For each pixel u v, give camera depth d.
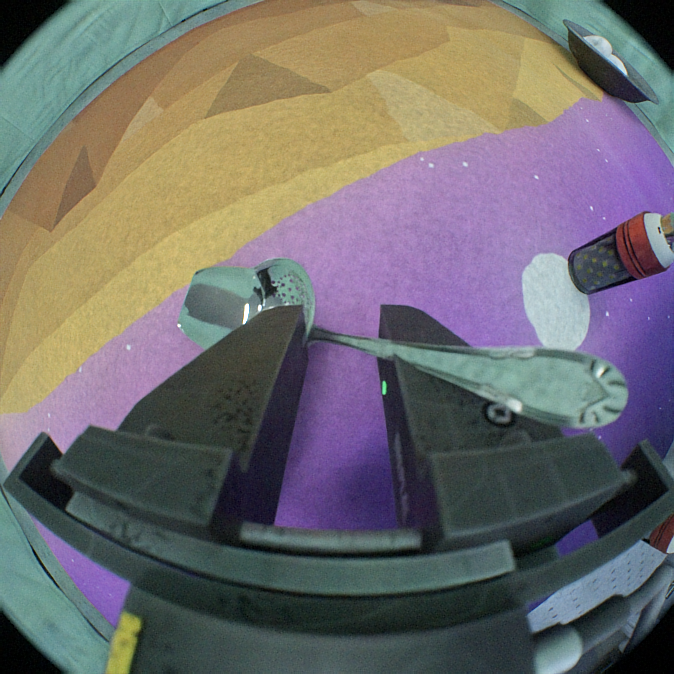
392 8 0.150
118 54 0.173
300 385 0.094
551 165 0.130
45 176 0.159
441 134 0.132
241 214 0.136
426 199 0.128
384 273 0.129
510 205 0.129
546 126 0.130
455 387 0.058
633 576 0.094
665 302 0.116
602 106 0.131
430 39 0.144
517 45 0.141
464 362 0.057
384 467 0.122
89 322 0.135
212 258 0.133
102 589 0.120
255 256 0.132
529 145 0.130
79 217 0.145
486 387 0.052
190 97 0.150
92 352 0.134
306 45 0.150
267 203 0.135
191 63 0.157
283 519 0.122
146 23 0.147
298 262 0.131
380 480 0.122
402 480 0.050
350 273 0.130
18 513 0.134
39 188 0.158
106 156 0.150
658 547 0.051
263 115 0.141
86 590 0.120
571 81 0.138
